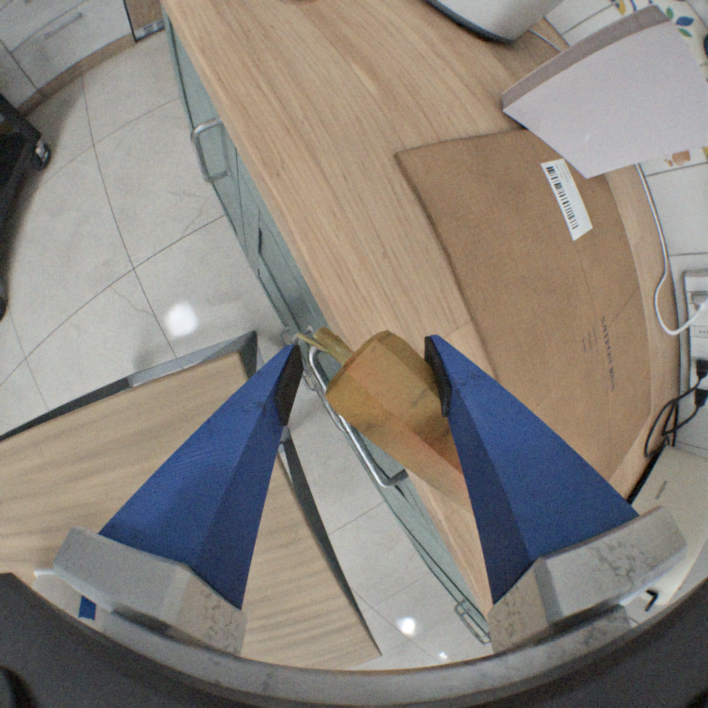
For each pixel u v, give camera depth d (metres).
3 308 0.645
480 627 0.691
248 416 0.072
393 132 0.168
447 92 0.177
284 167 0.153
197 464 0.056
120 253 0.813
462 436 0.071
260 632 0.189
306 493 0.593
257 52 0.136
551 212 0.207
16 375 0.699
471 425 0.063
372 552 1.169
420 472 0.089
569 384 0.227
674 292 0.342
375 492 1.141
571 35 0.214
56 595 0.103
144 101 0.743
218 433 0.066
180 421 0.164
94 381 0.820
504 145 0.189
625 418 0.277
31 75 0.342
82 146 0.692
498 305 0.194
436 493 0.199
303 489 0.611
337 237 0.165
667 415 0.365
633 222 0.271
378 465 0.616
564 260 0.214
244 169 0.274
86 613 0.103
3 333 0.664
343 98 0.157
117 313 0.831
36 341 0.728
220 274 0.922
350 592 0.320
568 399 0.228
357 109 0.160
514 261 0.196
